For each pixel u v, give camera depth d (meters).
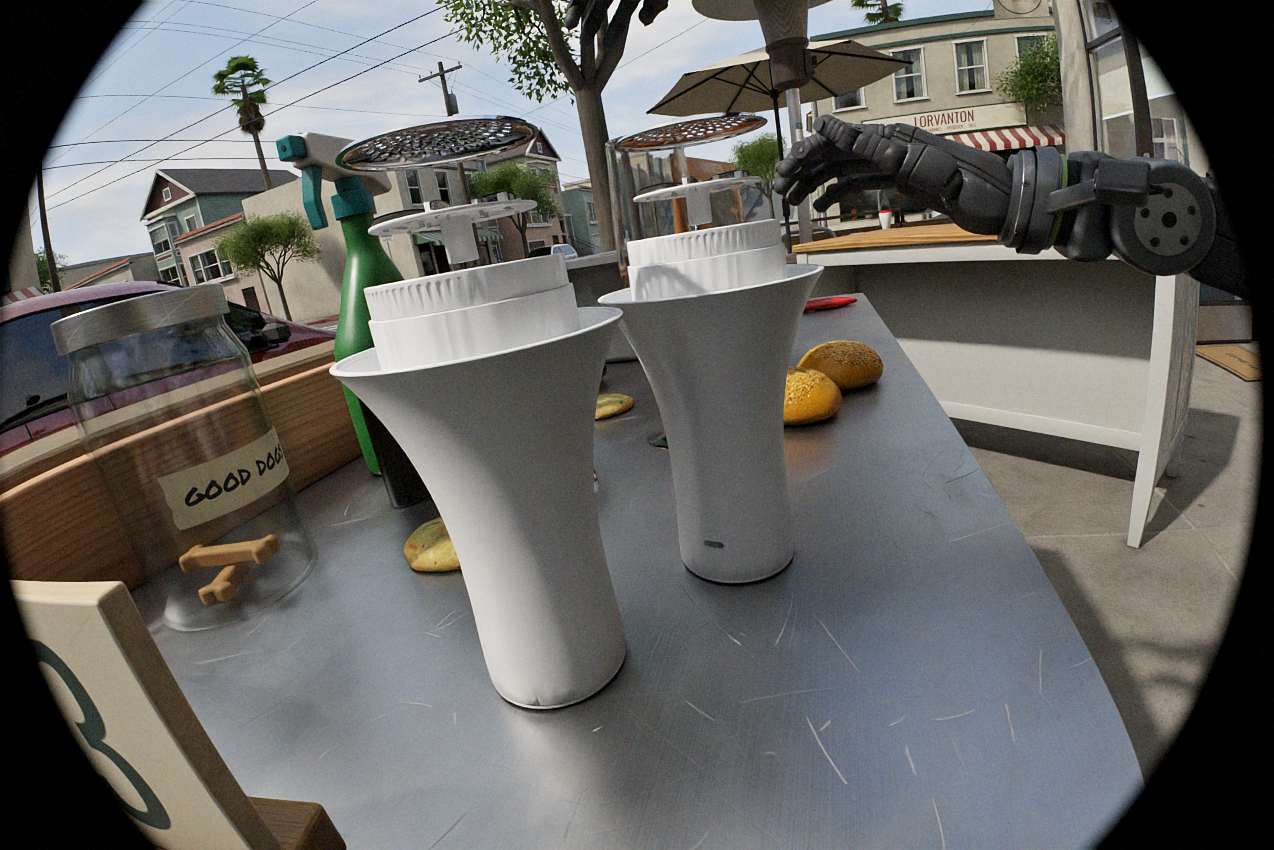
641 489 0.350
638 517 0.315
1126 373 1.547
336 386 0.489
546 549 0.173
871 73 4.253
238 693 0.215
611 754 0.168
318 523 0.378
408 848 0.144
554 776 0.163
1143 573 1.302
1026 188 0.292
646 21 0.420
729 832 0.137
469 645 0.230
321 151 0.382
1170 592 1.207
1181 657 1.009
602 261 0.656
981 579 0.215
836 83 4.627
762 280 0.200
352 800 0.161
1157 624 1.127
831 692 0.177
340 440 0.490
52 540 0.268
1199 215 0.245
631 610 0.236
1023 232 0.305
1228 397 2.153
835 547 0.256
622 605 0.241
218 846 0.111
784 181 0.374
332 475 0.474
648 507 0.325
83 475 0.290
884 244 1.799
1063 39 4.877
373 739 0.185
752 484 0.228
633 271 0.215
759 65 4.445
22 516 0.250
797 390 0.402
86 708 0.099
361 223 0.422
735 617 0.221
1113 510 1.599
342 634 0.249
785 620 0.215
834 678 0.182
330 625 0.257
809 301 0.904
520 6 5.446
